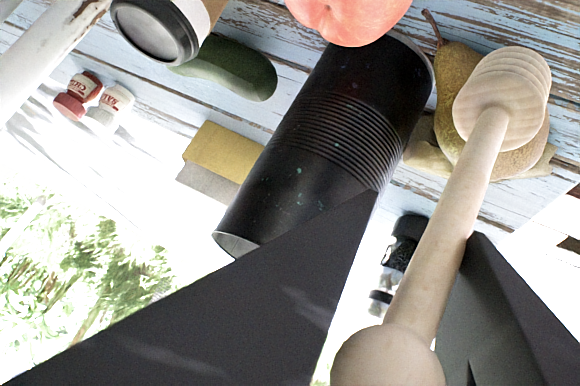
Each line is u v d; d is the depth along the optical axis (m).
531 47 0.289
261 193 0.283
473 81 0.102
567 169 0.369
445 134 0.301
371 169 0.299
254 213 0.275
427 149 0.387
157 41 0.303
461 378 0.053
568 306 2.086
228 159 0.605
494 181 0.381
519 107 0.099
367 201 0.060
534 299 0.051
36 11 0.598
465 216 0.066
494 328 0.050
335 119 0.299
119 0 0.278
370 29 0.250
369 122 0.302
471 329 0.055
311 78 0.336
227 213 0.294
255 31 0.410
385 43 0.326
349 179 0.288
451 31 0.307
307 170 0.283
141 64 0.583
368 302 0.536
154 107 0.690
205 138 0.618
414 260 0.059
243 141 0.616
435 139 0.378
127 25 0.301
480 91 0.101
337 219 0.053
